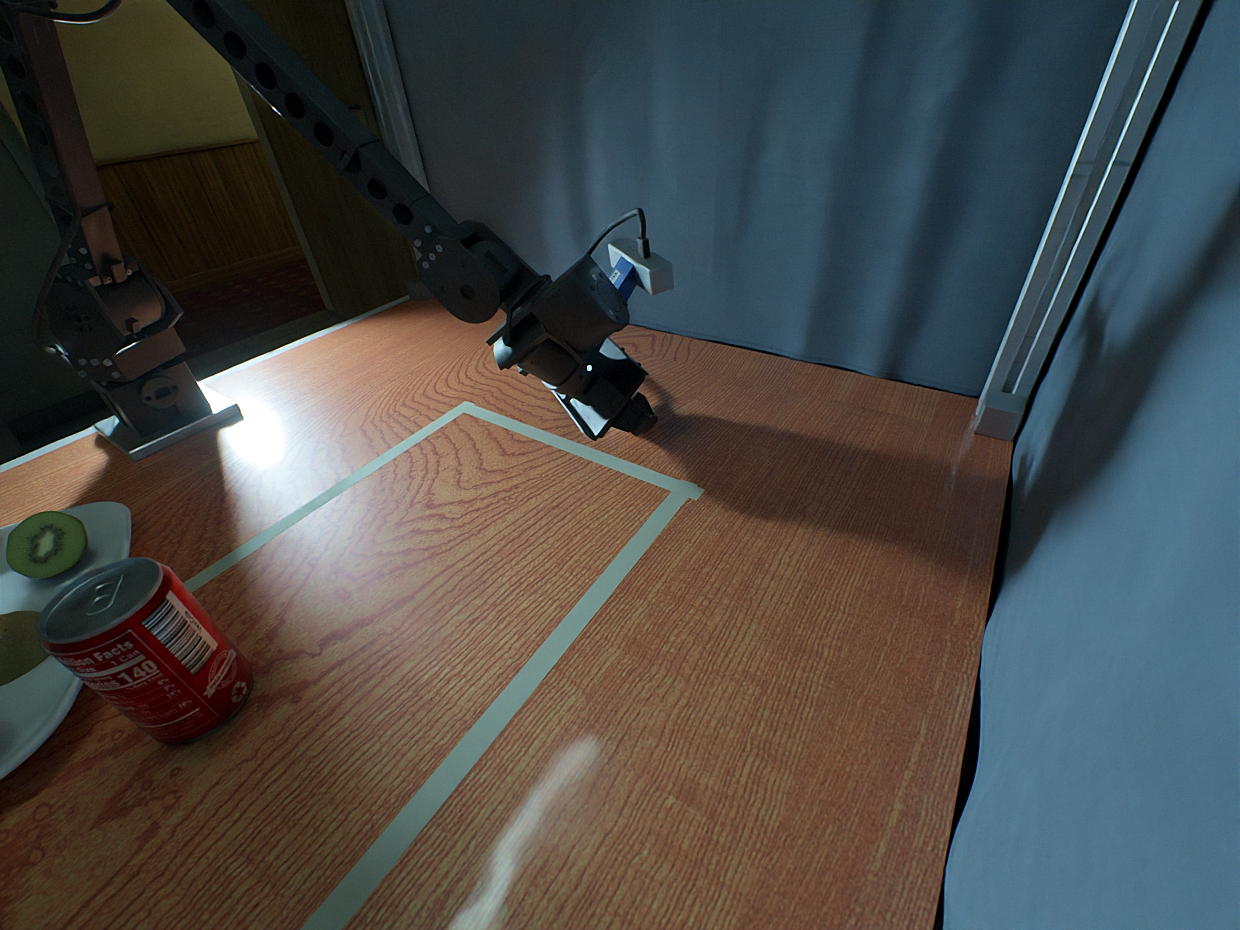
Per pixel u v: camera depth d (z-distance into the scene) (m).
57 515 0.467
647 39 0.622
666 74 0.630
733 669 0.370
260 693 0.377
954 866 0.261
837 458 0.550
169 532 0.523
